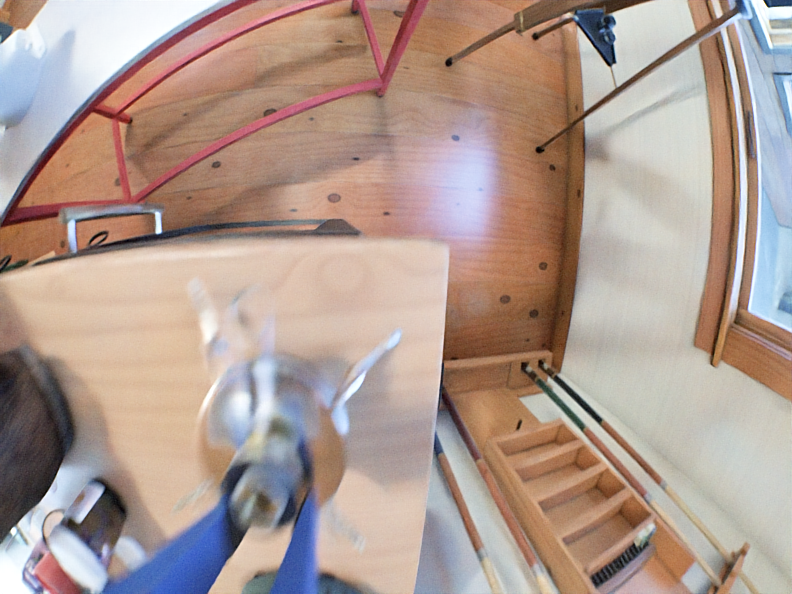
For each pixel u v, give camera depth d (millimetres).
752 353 380
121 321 158
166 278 161
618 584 334
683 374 650
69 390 152
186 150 858
